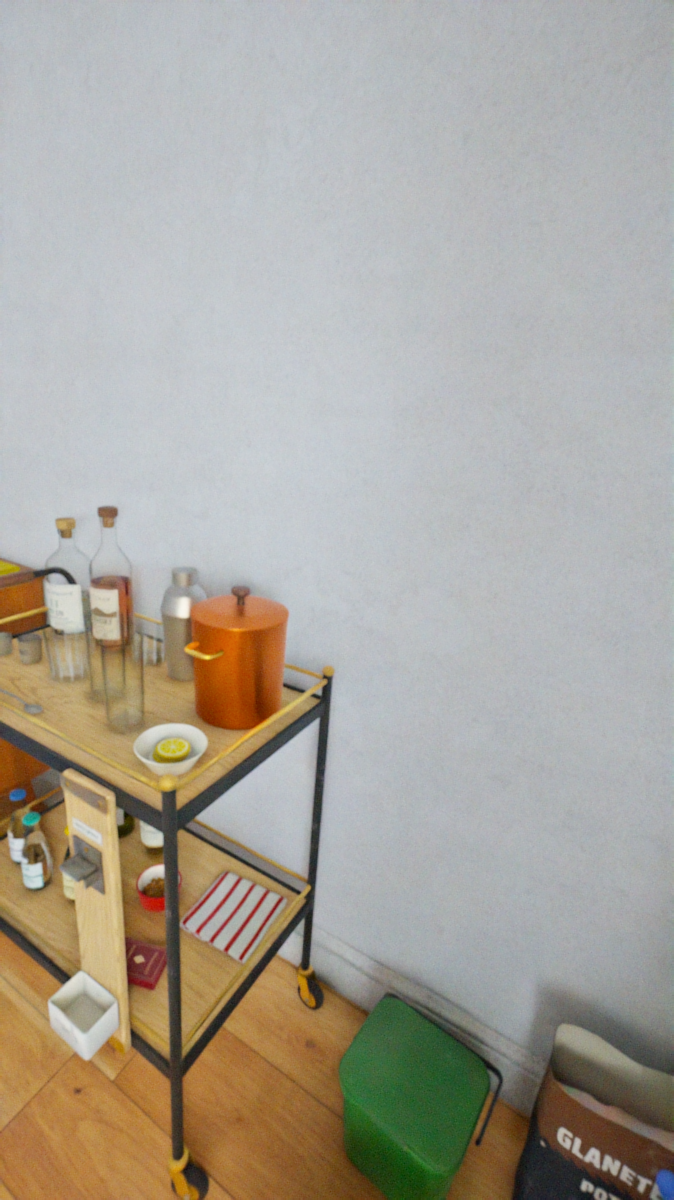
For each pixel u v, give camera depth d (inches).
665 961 34.83
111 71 40.75
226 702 35.05
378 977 47.30
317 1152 39.62
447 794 40.23
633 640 31.46
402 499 36.72
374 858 45.27
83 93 42.52
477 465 33.69
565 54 27.05
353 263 34.73
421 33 29.97
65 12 41.66
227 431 42.87
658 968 35.16
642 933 35.16
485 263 30.89
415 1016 41.06
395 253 33.28
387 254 33.53
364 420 36.81
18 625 58.60
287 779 48.30
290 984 50.90
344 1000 49.81
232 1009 37.94
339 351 36.58
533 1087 41.55
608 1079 35.07
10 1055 44.21
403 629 38.95
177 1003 31.44
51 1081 42.71
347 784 44.91
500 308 31.03
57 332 50.25
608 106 26.66
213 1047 45.56
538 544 32.93
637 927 35.24
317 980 51.40
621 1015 37.24
